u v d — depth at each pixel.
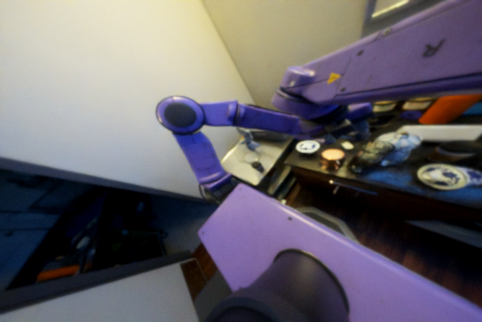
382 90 0.083
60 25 0.390
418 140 0.360
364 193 0.617
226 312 0.051
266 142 0.921
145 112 0.614
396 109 0.571
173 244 1.661
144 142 0.659
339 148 0.586
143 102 0.594
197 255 1.395
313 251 0.137
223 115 0.241
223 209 0.234
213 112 0.236
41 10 0.363
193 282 1.094
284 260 0.113
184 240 1.614
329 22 0.468
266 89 0.902
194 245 1.495
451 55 0.059
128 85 0.539
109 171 0.608
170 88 0.645
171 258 1.258
